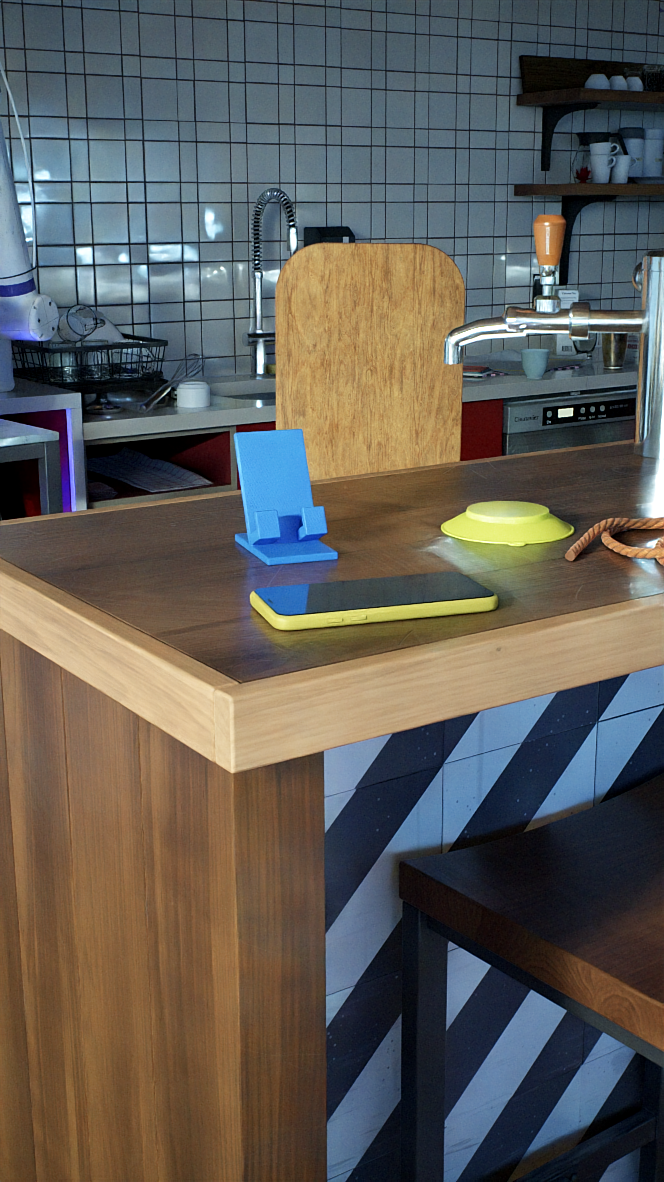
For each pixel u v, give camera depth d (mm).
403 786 1352
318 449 1911
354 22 4239
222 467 3630
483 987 1473
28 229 3817
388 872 1365
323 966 882
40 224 3832
